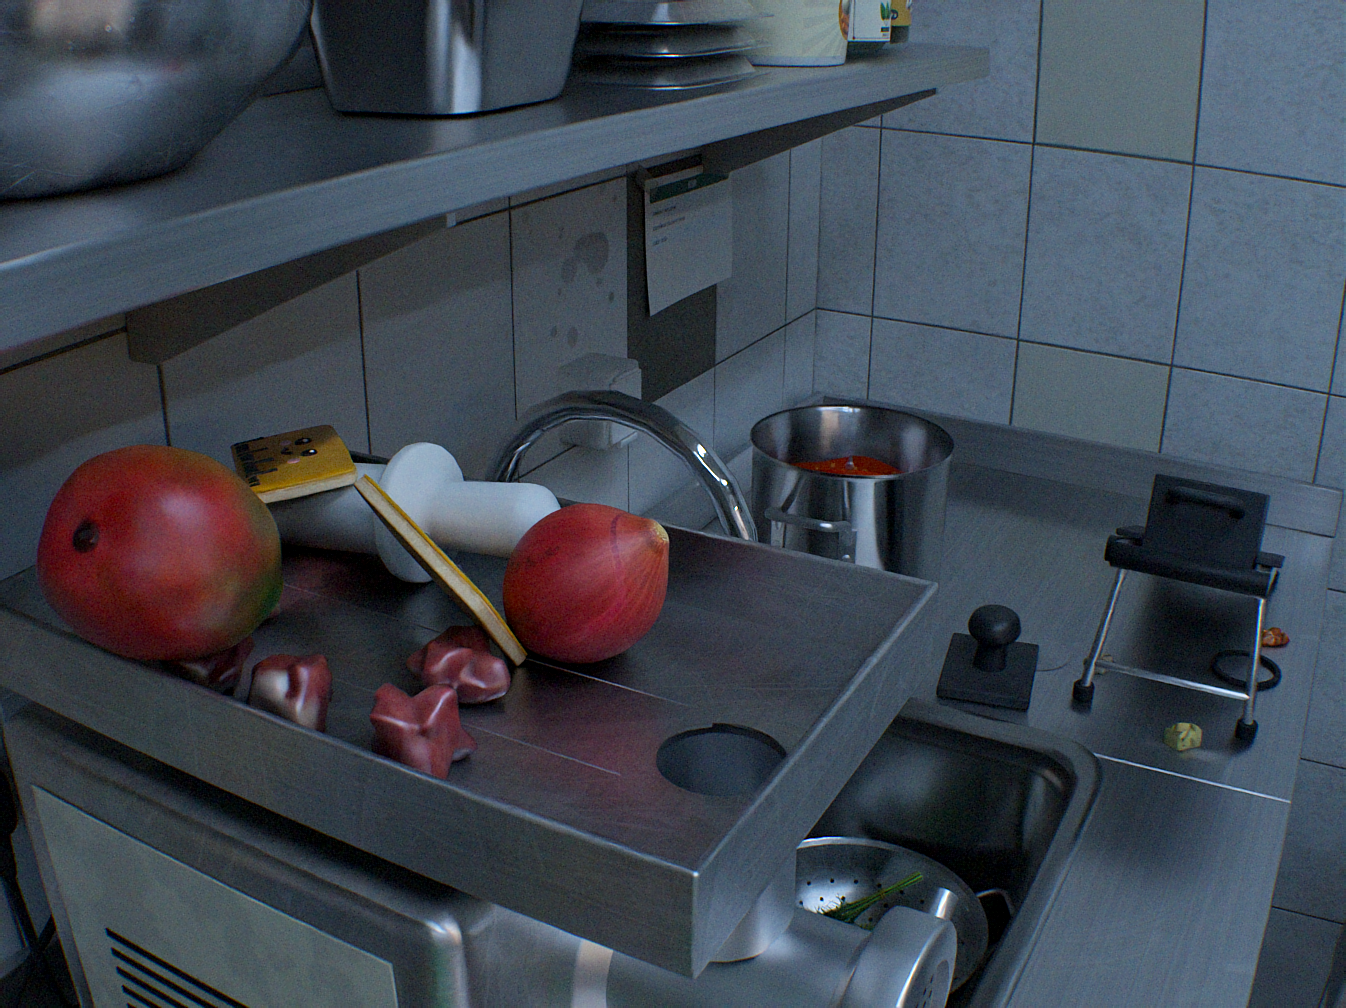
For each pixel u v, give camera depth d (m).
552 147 0.677
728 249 1.538
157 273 0.469
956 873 1.220
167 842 0.571
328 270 0.711
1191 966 0.875
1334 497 1.526
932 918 0.554
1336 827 1.683
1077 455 1.677
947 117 1.636
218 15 0.485
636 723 0.572
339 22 0.707
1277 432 1.562
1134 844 1.009
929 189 1.681
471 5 0.679
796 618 0.643
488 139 0.635
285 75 0.870
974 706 1.205
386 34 0.696
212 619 0.503
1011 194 1.631
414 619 0.657
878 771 1.227
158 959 0.612
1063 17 1.520
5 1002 0.774
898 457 1.446
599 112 0.733
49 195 0.521
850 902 1.245
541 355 1.245
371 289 1.016
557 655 0.599
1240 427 1.584
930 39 1.611
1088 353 1.652
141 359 0.814
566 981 0.568
